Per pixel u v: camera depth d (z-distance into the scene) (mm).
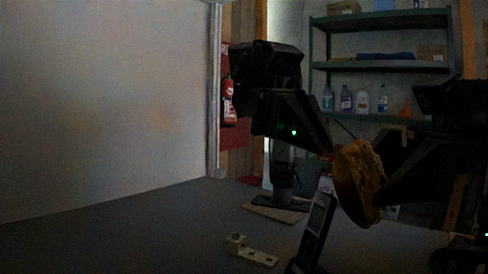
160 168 959
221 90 2418
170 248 564
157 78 913
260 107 389
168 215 736
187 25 986
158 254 535
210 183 1042
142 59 857
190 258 530
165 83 942
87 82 719
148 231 633
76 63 685
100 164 775
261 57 395
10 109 549
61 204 678
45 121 631
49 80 628
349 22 2077
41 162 628
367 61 1823
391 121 1741
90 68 721
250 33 2766
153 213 742
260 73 435
